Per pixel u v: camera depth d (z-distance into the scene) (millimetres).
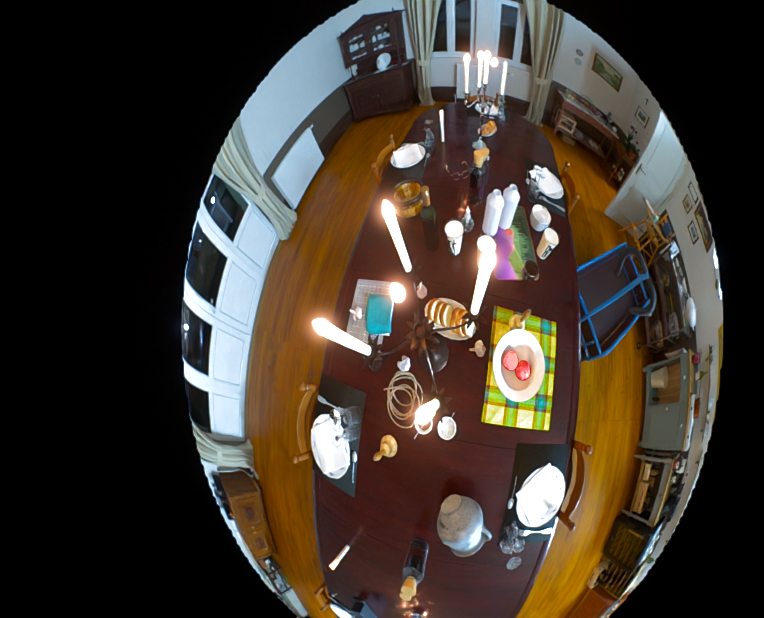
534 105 2130
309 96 1176
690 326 629
